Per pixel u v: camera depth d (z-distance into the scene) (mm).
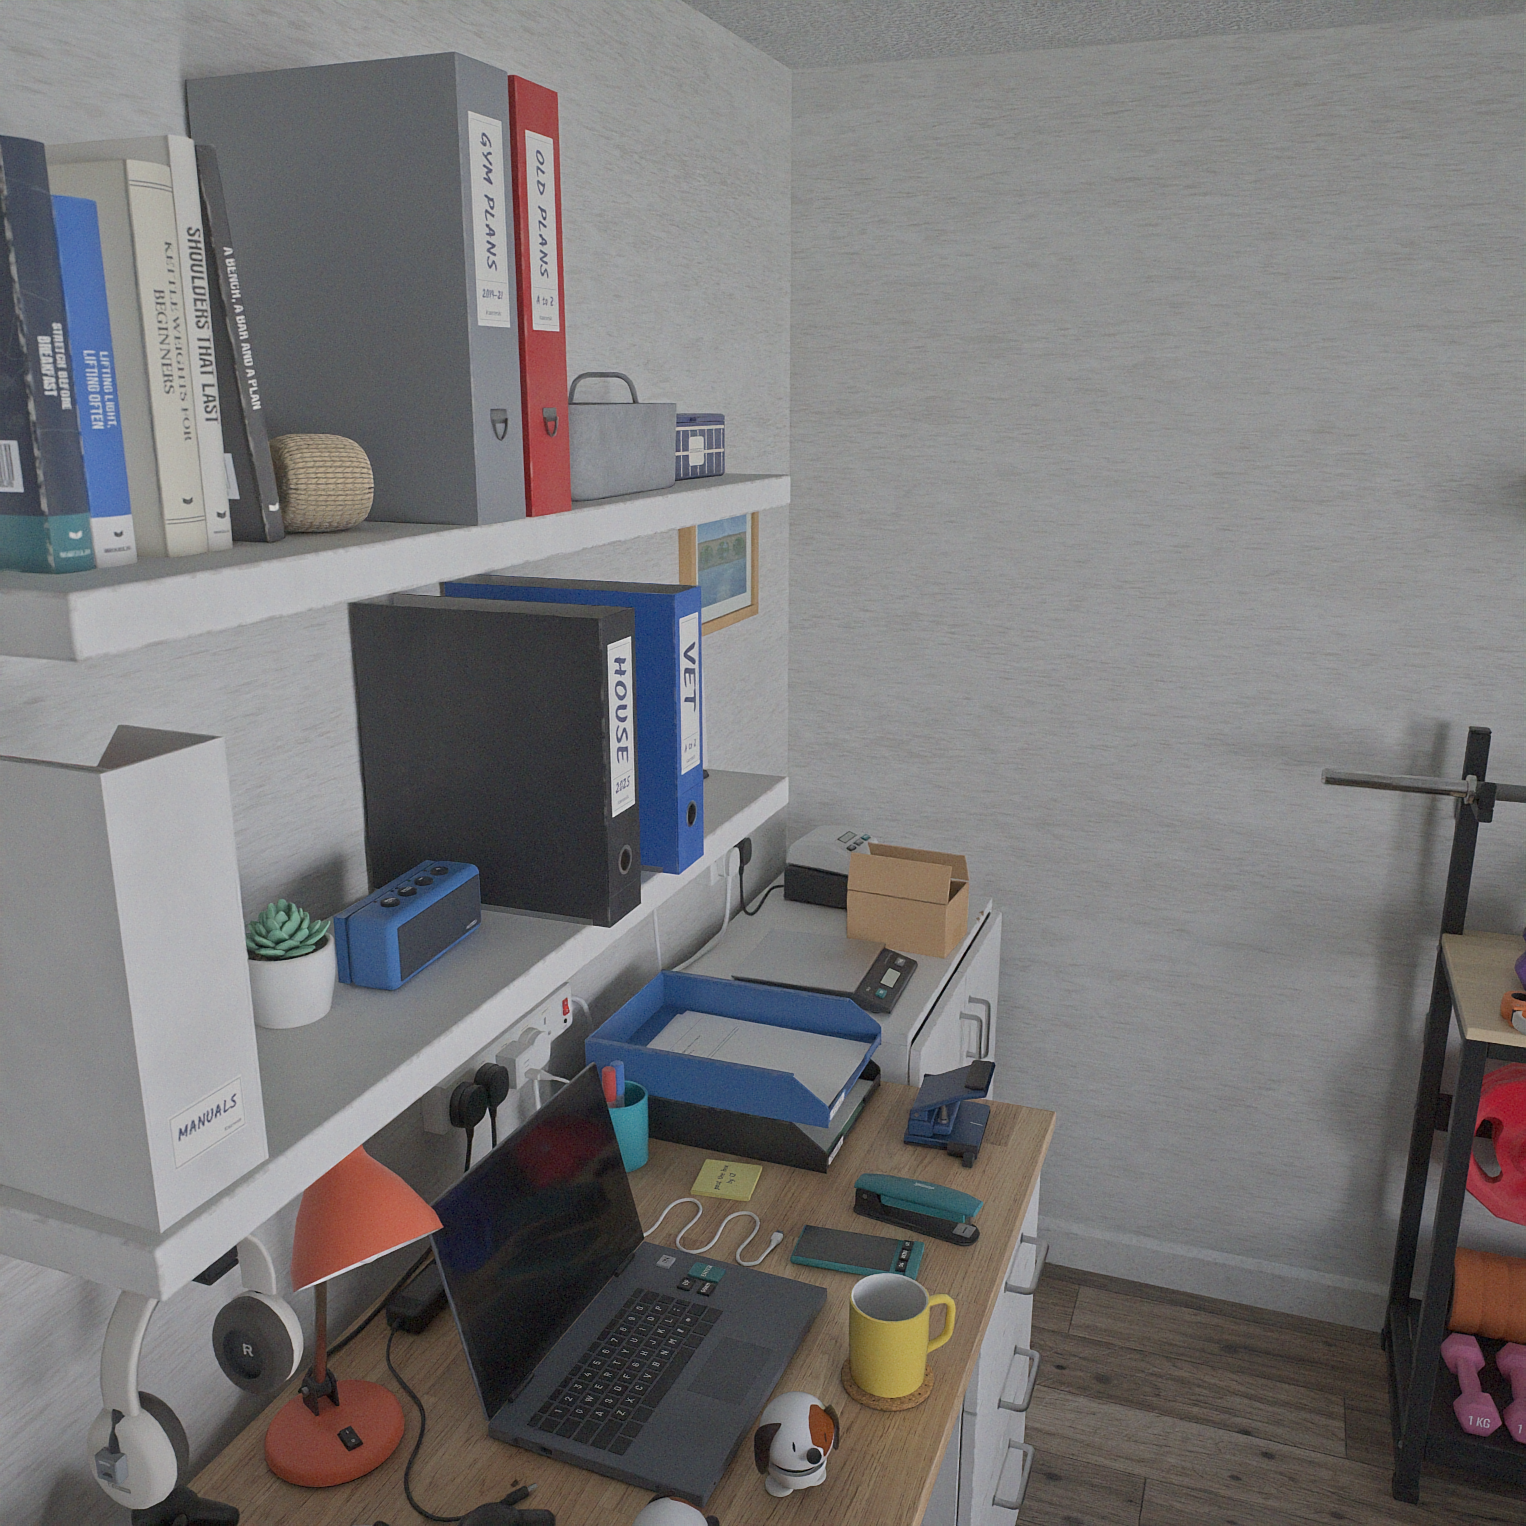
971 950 2436
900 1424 1367
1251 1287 2691
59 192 889
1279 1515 2193
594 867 1395
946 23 2133
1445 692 2321
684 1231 1677
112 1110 884
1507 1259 2427
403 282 1116
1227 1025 2595
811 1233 1659
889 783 2715
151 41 1117
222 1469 1306
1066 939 2666
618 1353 1441
